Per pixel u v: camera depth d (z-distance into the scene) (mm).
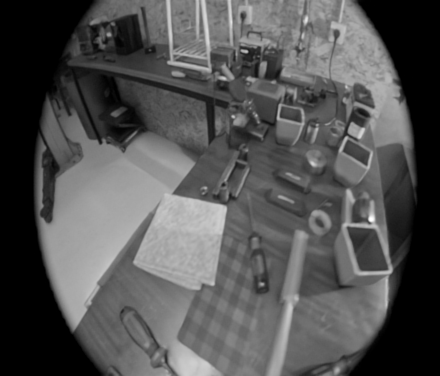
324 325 304
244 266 376
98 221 1574
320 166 514
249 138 644
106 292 340
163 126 2207
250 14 1045
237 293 344
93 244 1435
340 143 597
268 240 412
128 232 1514
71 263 1320
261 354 284
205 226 415
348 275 295
